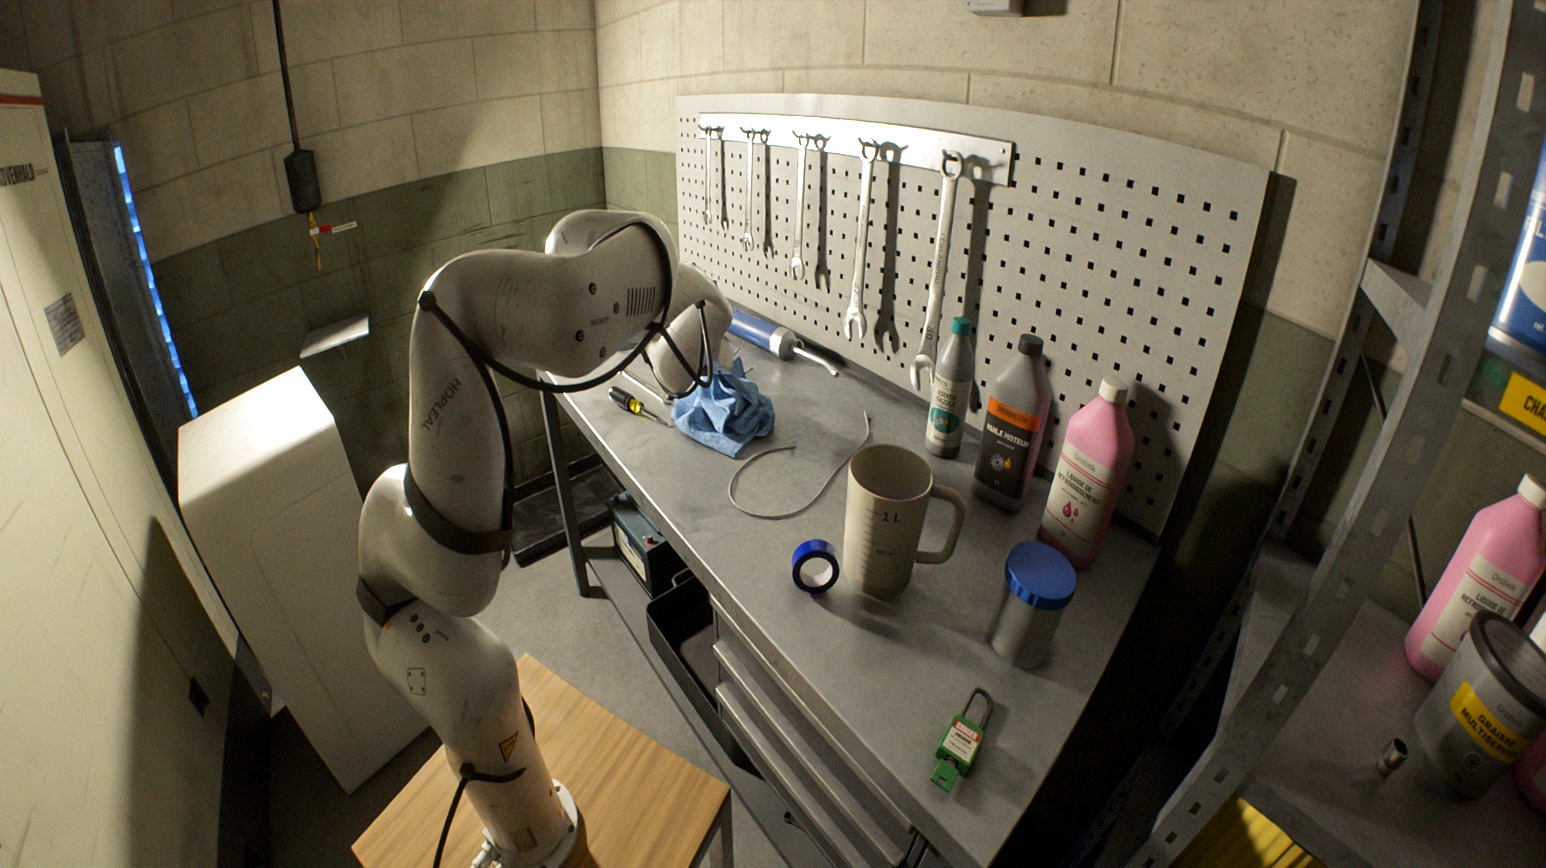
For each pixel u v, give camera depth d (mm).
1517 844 168
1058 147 687
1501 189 240
